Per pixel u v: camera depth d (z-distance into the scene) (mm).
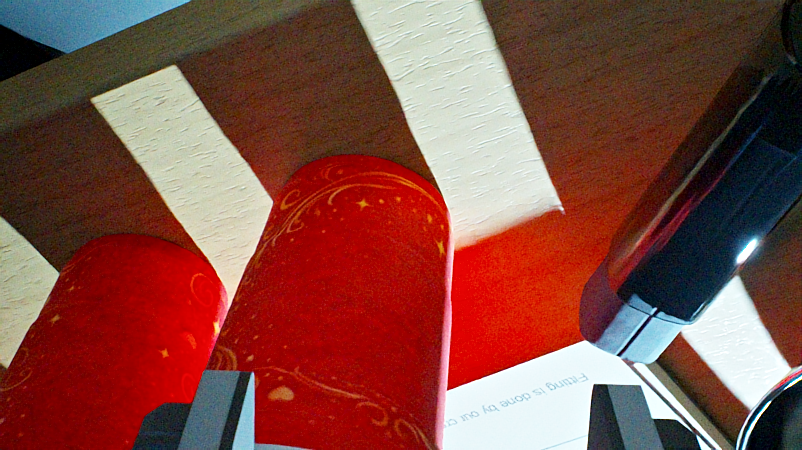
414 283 427
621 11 405
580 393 509
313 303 410
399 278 424
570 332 501
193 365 468
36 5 825
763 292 478
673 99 426
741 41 409
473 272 485
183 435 211
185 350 467
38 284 510
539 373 504
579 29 411
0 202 483
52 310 468
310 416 383
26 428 432
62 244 495
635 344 460
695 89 422
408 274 427
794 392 500
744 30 406
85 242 493
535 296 490
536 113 434
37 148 464
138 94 444
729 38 408
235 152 457
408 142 447
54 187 476
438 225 450
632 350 462
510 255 478
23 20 835
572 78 424
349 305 411
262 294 417
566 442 529
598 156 444
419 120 441
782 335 492
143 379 451
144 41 446
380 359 404
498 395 514
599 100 428
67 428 432
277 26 421
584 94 427
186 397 460
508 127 439
